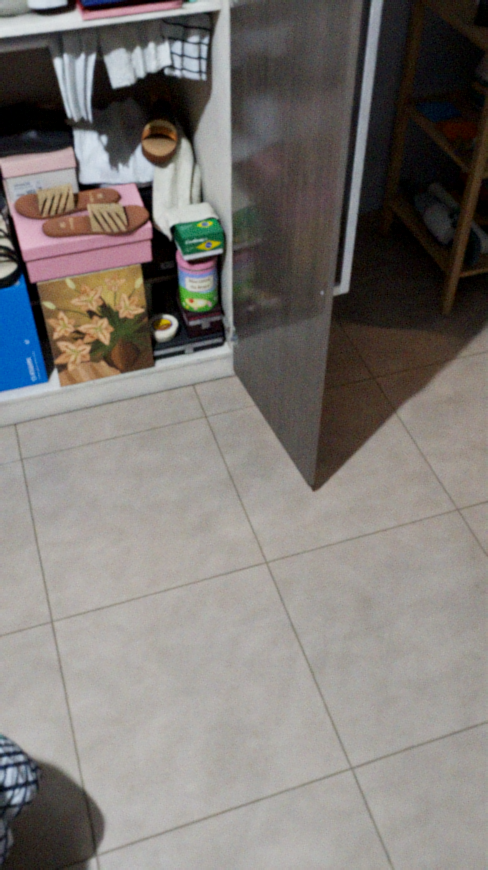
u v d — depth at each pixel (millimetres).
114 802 1505
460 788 1524
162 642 1728
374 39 1232
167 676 1675
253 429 2153
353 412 2197
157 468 2060
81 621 1762
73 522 1943
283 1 1357
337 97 1289
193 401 2224
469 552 1887
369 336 2413
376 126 2522
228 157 1809
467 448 2109
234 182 1809
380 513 1964
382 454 2094
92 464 2068
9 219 2180
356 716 1618
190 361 2199
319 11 1261
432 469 2061
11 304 1924
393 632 1745
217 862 1436
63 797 1510
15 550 1887
